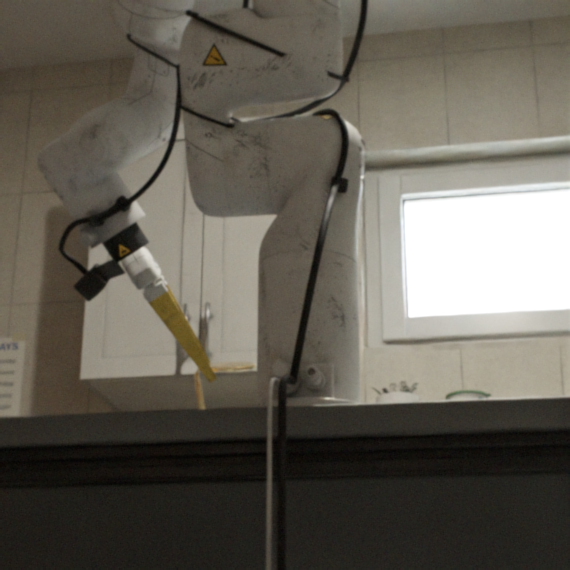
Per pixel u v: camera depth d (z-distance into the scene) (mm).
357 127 3300
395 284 3178
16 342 3233
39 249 3333
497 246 3201
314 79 1097
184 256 2907
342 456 974
